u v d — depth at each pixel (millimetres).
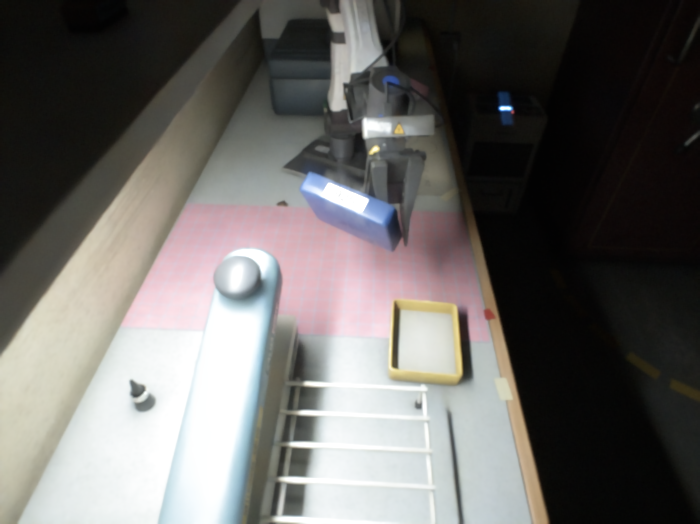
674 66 1441
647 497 1358
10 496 513
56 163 179
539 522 511
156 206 859
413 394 631
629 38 1519
